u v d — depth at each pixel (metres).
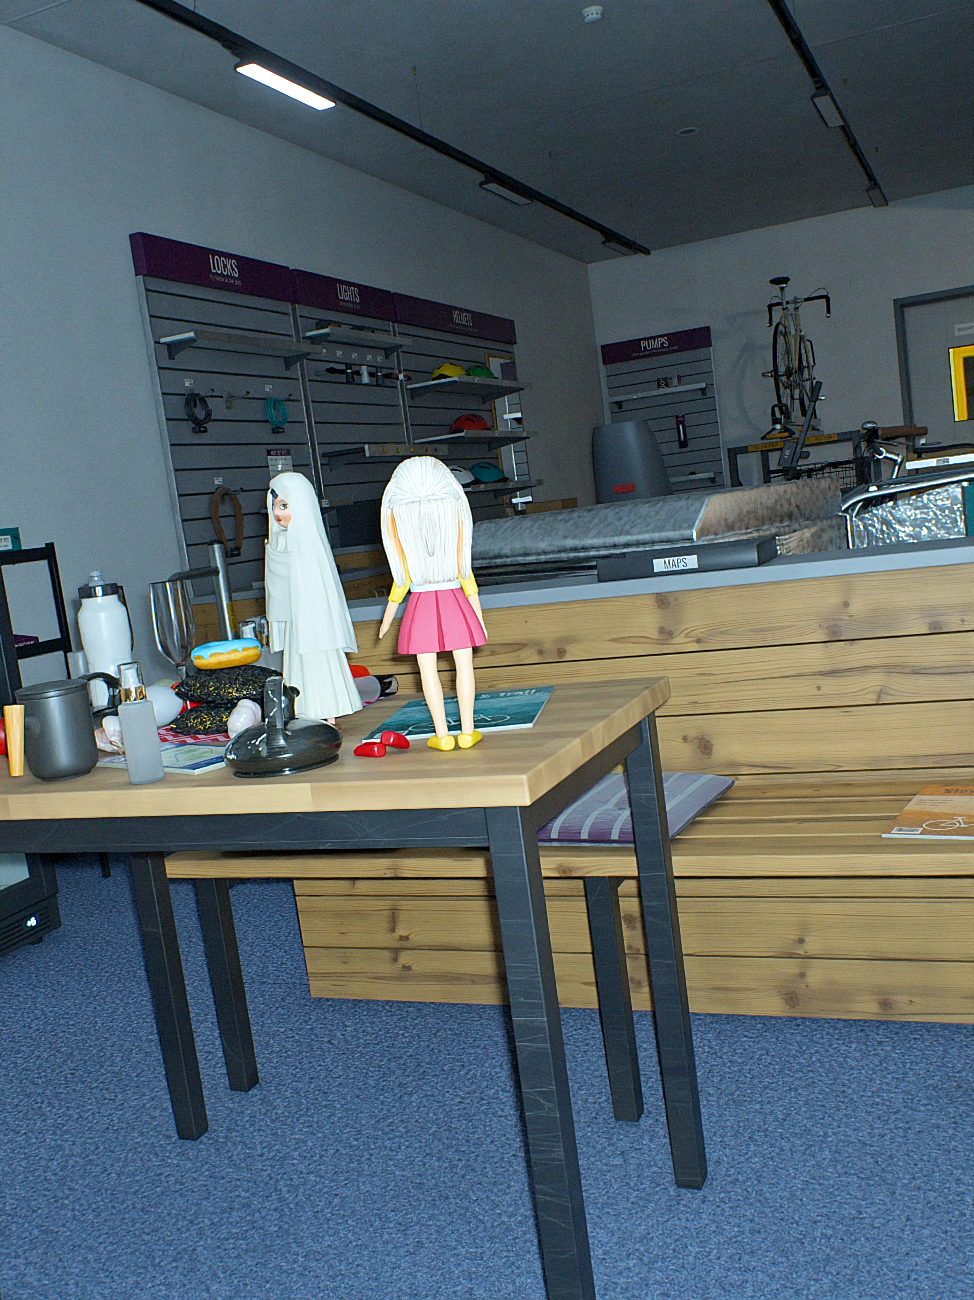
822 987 2.273
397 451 6.204
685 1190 1.804
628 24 5.071
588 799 2.093
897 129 7.270
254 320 5.568
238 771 1.412
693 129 6.701
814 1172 1.807
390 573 5.758
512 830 1.272
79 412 4.526
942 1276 1.543
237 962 2.306
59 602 3.868
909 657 2.121
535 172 7.171
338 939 2.659
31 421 4.301
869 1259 1.595
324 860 2.132
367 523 5.979
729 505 2.642
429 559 1.368
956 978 2.178
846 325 9.575
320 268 6.212
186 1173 2.041
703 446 10.105
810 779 2.219
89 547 4.524
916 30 5.599
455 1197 1.864
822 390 9.719
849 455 9.721
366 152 6.354
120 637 1.913
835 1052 2.165
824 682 2.182
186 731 1.751
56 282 4.464
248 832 1.409
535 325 9.019
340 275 6.396
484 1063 2.301
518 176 7.210
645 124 6.505
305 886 2.669
